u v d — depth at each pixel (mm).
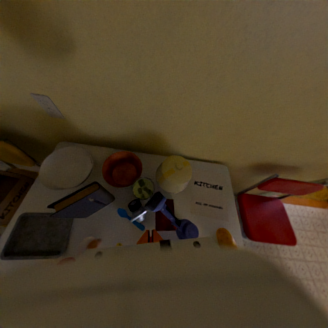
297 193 717
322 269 1215
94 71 350
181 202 588
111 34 275
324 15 220
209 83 345
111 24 260
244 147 590
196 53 288
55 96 444
